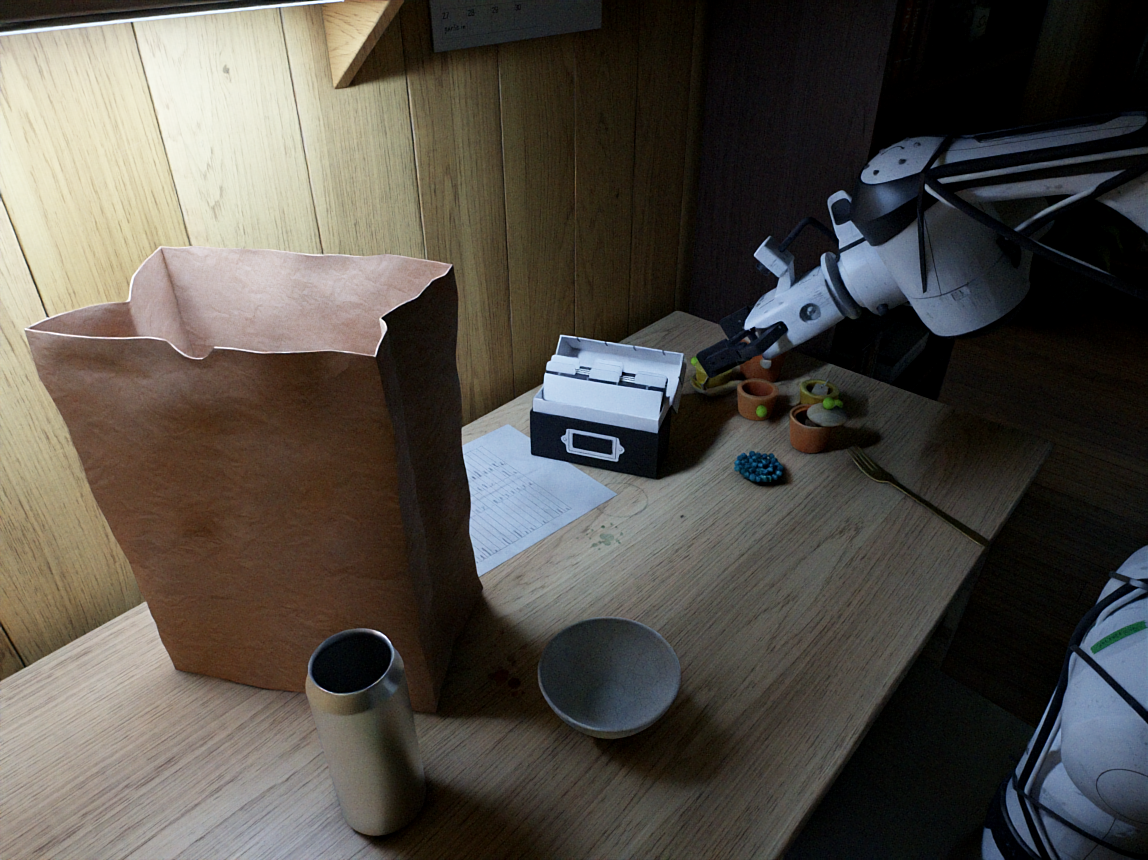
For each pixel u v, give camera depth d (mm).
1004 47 1514
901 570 851
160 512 617
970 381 2672
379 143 855
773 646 764
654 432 952
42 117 615
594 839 605
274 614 658
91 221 670
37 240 644
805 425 1012
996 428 1083
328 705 519
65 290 674
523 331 1150
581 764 658
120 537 634
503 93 959
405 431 587
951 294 658
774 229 1270
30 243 641
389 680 533
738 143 1249
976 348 2871
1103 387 2644
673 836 607
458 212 975
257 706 703
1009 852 671
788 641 769
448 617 758
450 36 864
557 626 784
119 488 606
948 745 896
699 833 609
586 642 713
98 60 630
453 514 722
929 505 938
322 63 773
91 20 503
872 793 847
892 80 1147
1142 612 555
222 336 702
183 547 634
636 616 795
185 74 683
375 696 523
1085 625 589
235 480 582
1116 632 551
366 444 538
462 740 676
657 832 609
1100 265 2873
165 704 703
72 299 681
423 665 659
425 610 660
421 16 836
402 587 609
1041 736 623
